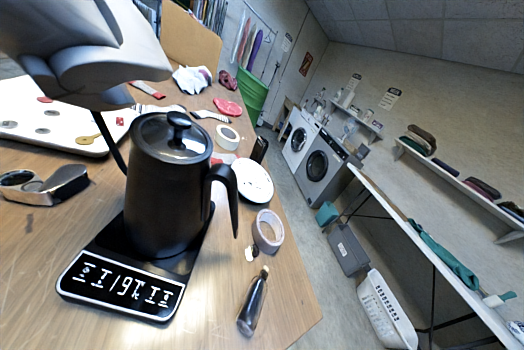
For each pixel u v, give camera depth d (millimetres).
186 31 829
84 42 92
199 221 218
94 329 139
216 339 192
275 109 3674
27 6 63
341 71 2767
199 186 182
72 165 199
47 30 73
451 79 1428
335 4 2074
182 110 532
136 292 162
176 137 163
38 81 82
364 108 2264
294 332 256
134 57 123
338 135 2639
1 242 135
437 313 1288
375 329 1286
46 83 87
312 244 1643
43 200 167
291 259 372
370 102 2189
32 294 129
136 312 154
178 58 885
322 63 3276
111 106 148
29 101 236
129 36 124
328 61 3115
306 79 3514
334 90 2862
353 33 2338
